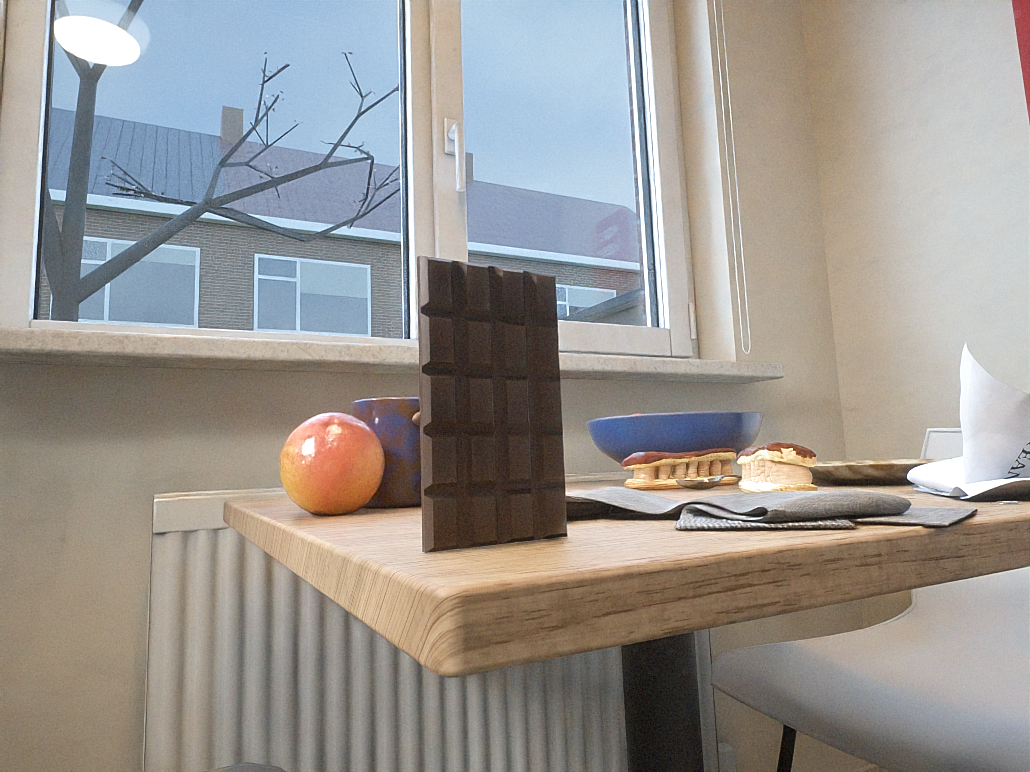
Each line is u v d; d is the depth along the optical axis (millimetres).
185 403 943
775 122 1600
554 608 204
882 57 1504
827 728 817
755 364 1322
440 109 1286
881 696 889
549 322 312
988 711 835
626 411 1288
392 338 1206
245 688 846
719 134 1507
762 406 1455
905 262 1444
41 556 846
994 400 411
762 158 1562
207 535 845
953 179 1361
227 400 968
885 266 1484
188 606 830
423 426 271
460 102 1308
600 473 1128
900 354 1448
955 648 1043
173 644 813
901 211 1455
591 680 1065
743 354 1450
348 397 1049
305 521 451
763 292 1504
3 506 835
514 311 300
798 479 487
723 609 234
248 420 978
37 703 824
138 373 921
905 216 1447
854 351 1545
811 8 1675
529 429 299
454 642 189
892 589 276
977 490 406
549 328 309
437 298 279
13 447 847
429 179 1280
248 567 866
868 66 1534
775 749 1345
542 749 1012
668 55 1583
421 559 250
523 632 198
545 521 294
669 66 1580
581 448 1231
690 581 229
